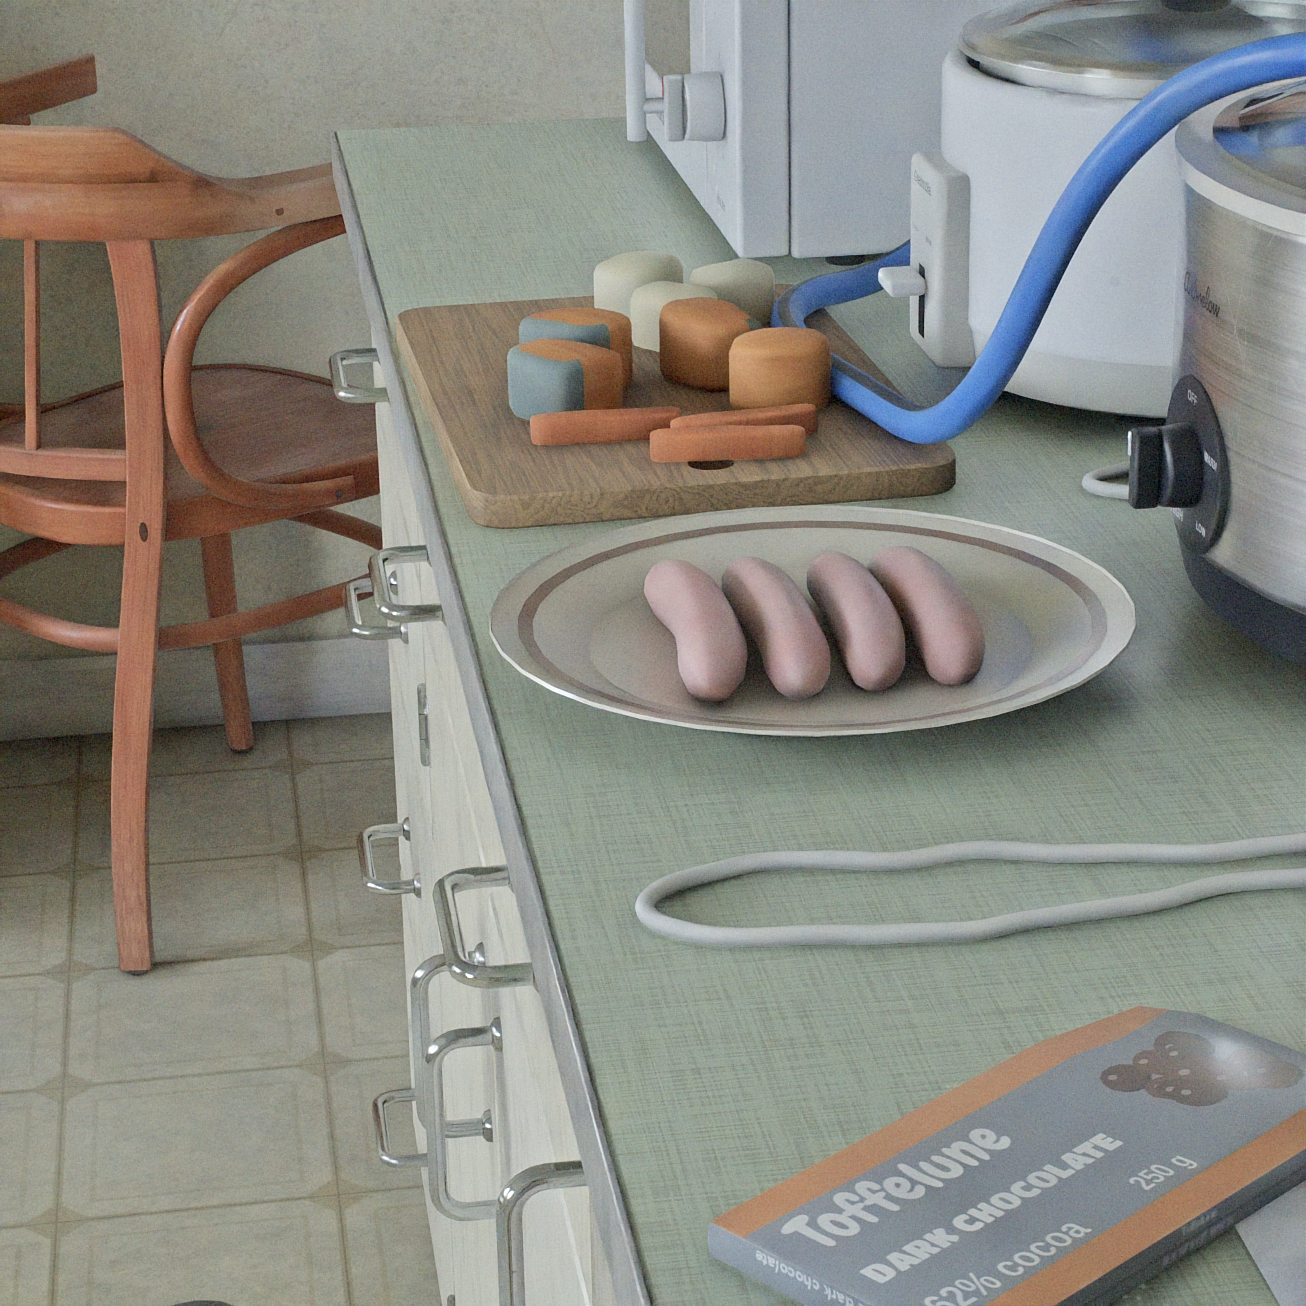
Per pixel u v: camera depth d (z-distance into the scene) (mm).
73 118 3386
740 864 1105
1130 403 1553
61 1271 2570
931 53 1825
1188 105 1311
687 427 1506
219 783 3478
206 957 3086
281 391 3300
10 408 3237
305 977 3042
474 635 1332
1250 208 1197
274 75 3401
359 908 3179
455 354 1671
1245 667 1280
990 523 1451
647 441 1523
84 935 3136
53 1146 2756
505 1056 1545
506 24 3418
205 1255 2587
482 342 1691
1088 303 1540
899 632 1256
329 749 3560
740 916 1078
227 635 3037
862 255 1895
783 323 1653
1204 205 1242
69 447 3138
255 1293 2533
